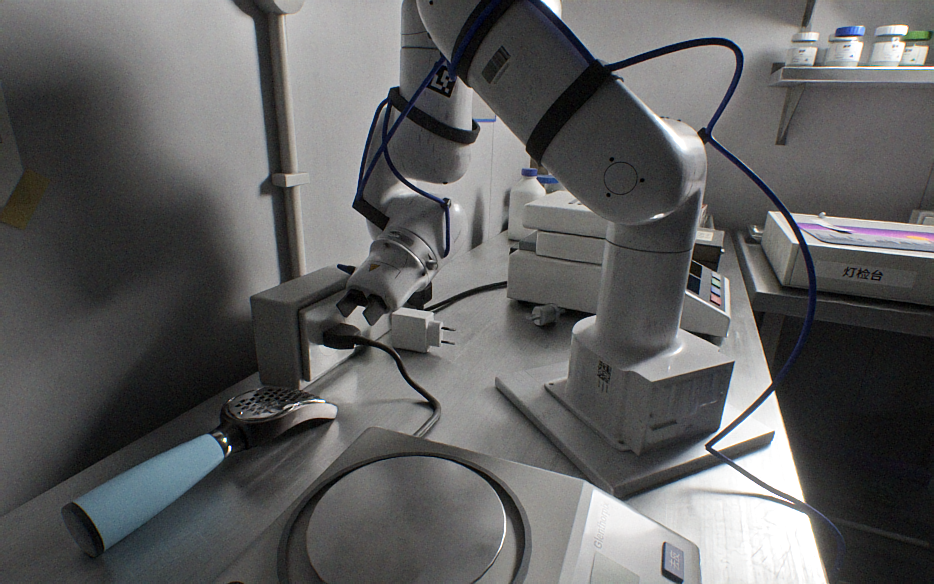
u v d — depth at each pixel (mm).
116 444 502
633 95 347
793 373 1579
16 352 412
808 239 973
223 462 445
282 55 593
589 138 349
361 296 544
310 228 716
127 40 453
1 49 373
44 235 417
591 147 350
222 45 541
